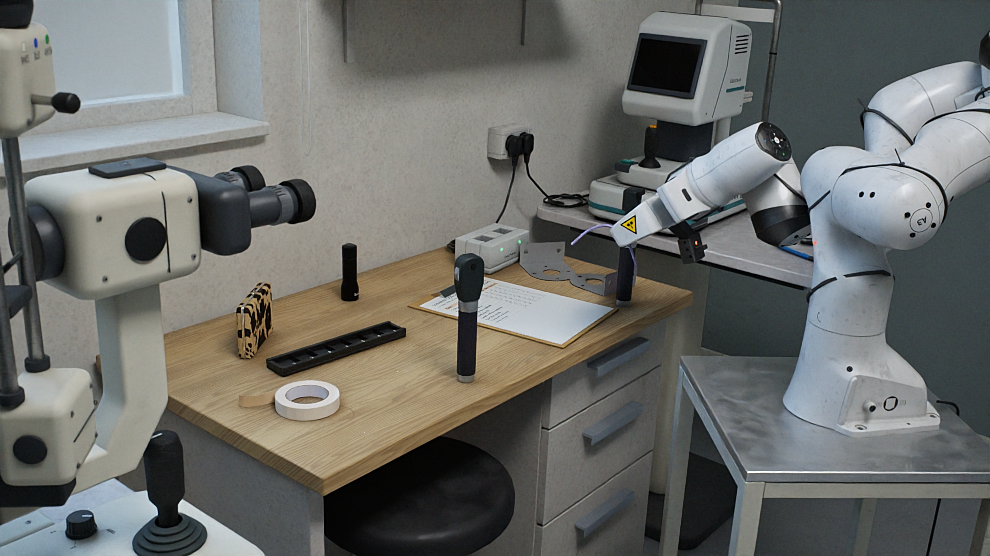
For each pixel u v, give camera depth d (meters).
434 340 1.681
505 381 1.540
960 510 2.614
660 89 2.183
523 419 1.779
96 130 1.603
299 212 0.839
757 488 1.312
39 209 0.705
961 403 2.877
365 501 1.529
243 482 1.394
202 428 1.411
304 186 0.840
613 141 2.655
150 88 1.722
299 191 0.833
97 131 1.596
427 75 2.032
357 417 1.408
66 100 0.589
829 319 1.403
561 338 1.699
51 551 0.854
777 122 3.034
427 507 1.520
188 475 1.489
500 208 2.335
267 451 1.317
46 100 0.597
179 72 1.758
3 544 0.916
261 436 1.345
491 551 1.917
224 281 1.754
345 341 1.632
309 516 1.308
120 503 0.927
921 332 2.903
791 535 2.472
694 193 1.526
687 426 1.672
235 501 1.420
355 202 1.959
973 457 1.364
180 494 0.854
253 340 1.581
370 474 1.605
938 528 2.528
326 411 1.401
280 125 1.767
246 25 1.703
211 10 1.750
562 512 1.868
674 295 1.940
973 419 2.866
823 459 1.342
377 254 2.044
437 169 2.126
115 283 0.725
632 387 1.960
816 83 2.929
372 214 2.004
